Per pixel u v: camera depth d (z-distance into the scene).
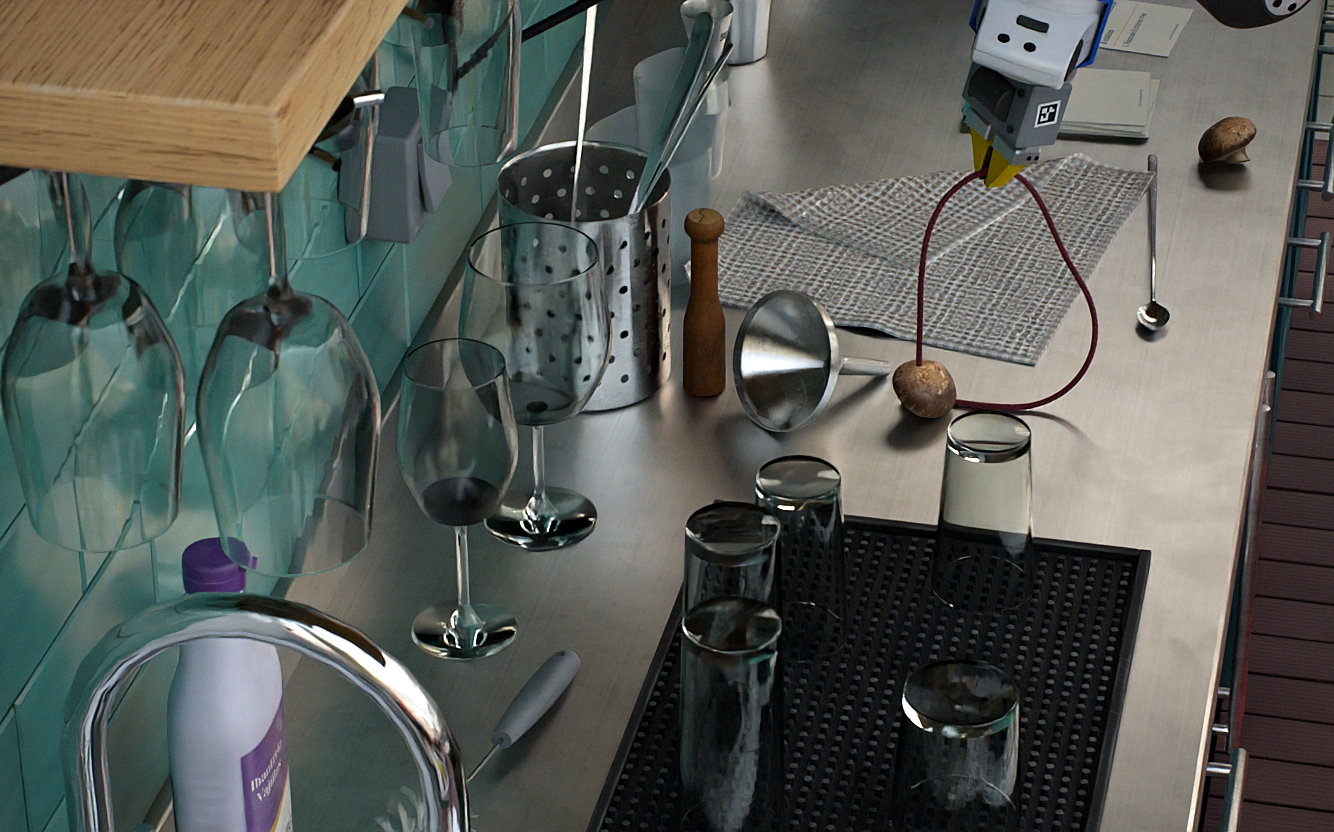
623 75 3.050
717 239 2.542
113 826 1.840
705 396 2.595
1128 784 2.201
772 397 2.581
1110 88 2.996
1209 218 2.823
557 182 2.616
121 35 1.344
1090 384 2.608
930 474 2.505
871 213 2.825
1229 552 2.419
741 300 2.713
